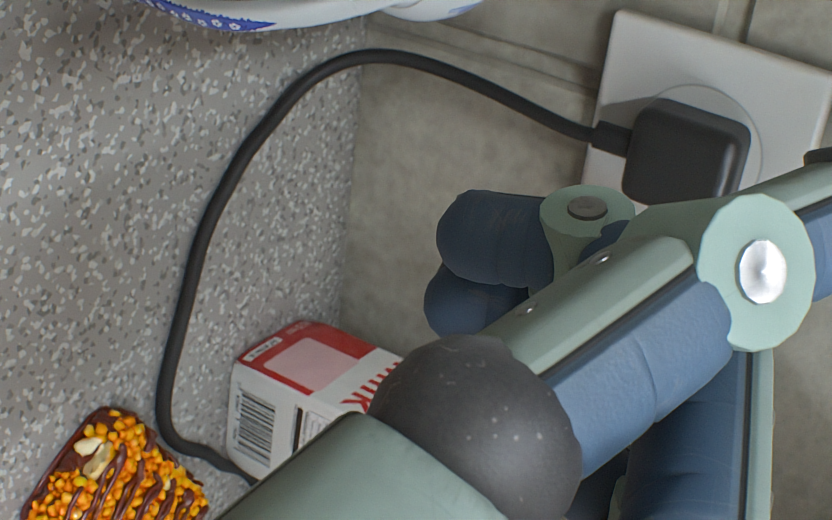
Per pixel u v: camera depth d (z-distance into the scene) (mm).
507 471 79
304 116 418
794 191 95
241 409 440
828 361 385
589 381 83
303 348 448
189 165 364
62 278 327
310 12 272
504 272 130
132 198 344
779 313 91
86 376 354
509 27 402
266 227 423
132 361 375
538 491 80
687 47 358
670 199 358
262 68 381
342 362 443
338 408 414
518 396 80
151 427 400
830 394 389
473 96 423
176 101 346
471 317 141
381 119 451
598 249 122
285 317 462
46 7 280
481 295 141
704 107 363
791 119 348
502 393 80
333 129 441
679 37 358
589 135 372
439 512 75
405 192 460
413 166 452
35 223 307
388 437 79
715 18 357
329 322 501
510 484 79
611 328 85
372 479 76
